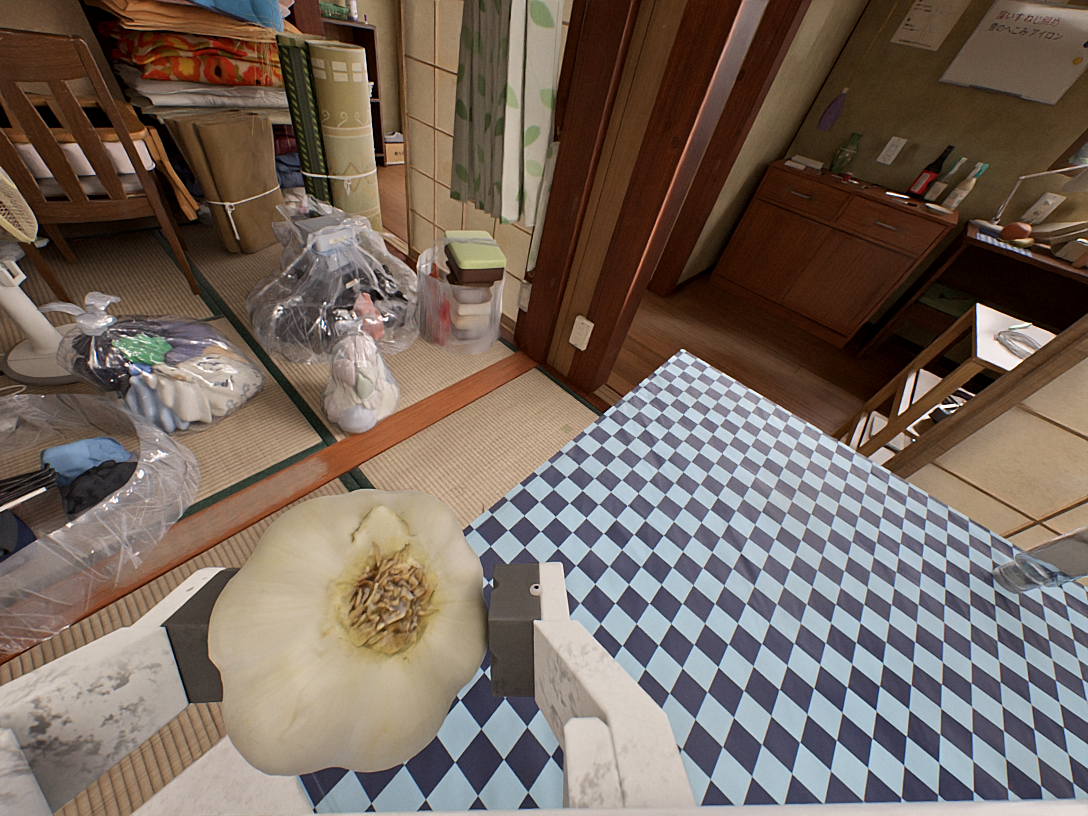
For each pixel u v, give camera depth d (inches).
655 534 15.45
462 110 49.49
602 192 48.33
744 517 16.76
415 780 9.53
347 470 47.29
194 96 68.11
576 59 42.33
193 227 80.68
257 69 72.59
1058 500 33.50
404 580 2.83
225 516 41.06
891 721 12.19
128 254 70.43
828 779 10.91
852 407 74.89
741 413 21.75
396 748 2.50
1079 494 32.50
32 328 48.13
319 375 57.49
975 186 78.44
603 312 55.43
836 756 11.31
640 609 13.31
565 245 53.57
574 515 15.44
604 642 12.40
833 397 76.21
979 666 13.90
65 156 48.45
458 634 2.89
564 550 14.34
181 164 76.24
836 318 90.00
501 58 42.83
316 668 2.36
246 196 72.77
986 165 74.30
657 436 19.35
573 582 13.57
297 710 2.26
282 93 77.03
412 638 2.68
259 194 74.90
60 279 62.70
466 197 55.09
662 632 12.91
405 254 87.48
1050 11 65.24
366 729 2.45
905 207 74.23
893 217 76.07
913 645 14.03
